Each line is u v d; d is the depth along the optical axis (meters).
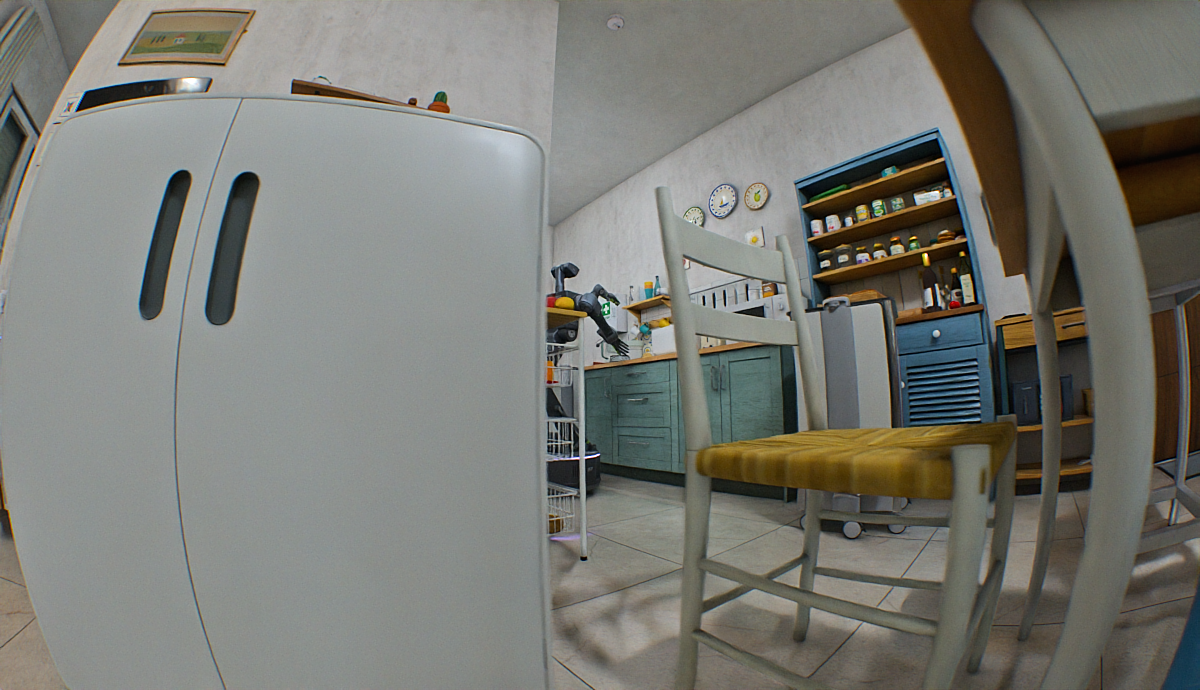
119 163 0.262
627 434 2.974
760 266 0.832
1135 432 0.079
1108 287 0.099
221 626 0.266
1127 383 0.087
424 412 0.420
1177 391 0.636
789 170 2.732
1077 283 0.464
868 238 2.239
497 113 1.734
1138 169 0.164
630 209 4.147
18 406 0.136
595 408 3.314
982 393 1.437
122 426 0.253
